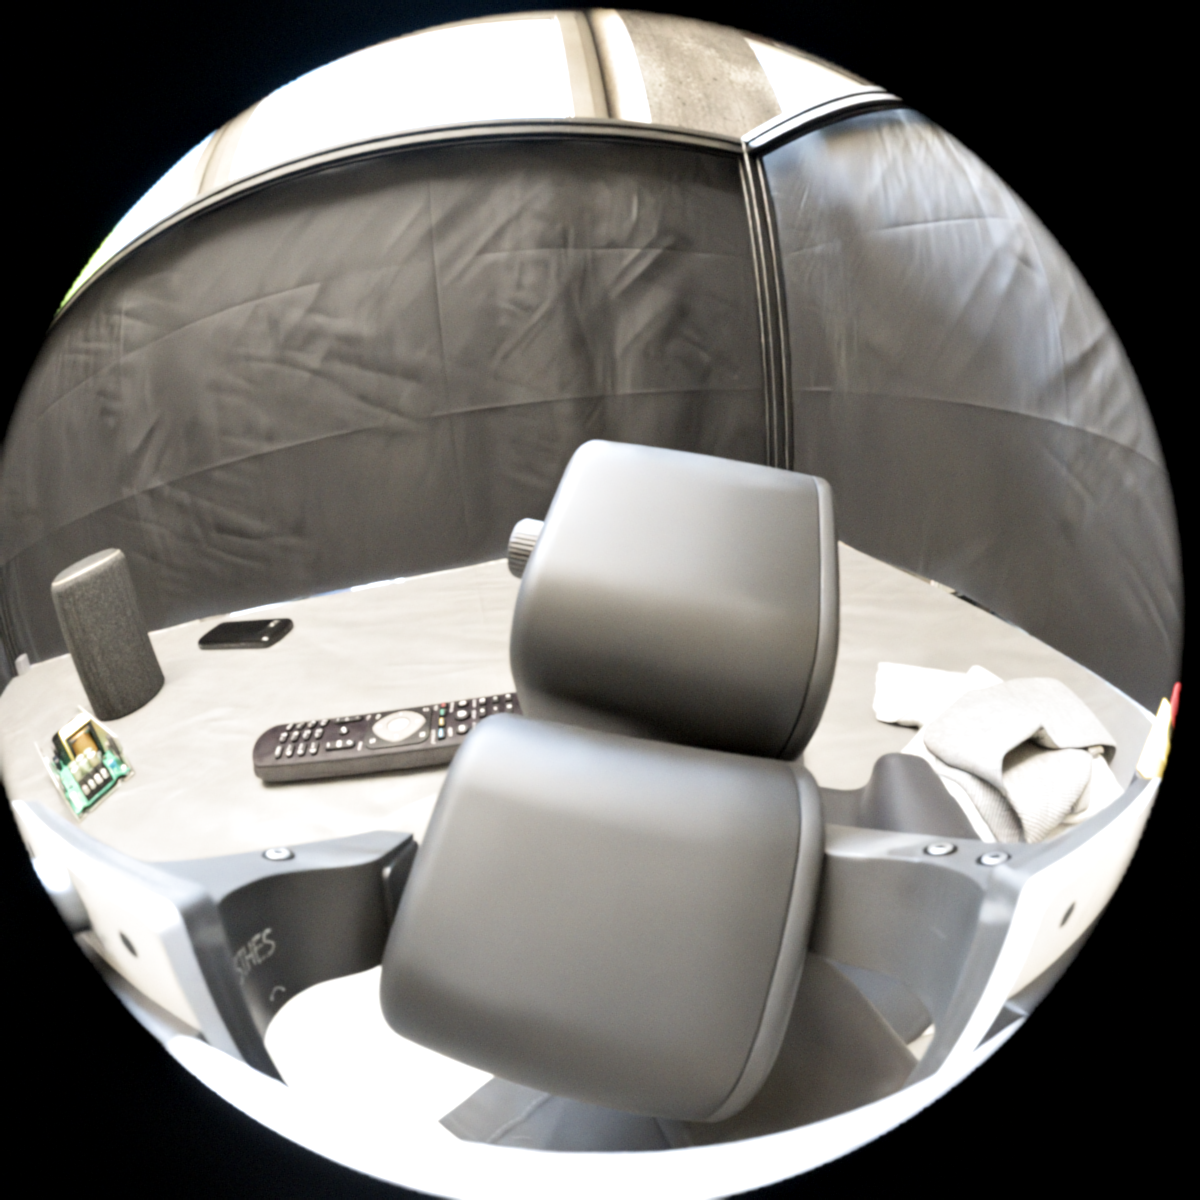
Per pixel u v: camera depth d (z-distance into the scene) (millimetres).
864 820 206
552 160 474
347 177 423
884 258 397
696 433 655
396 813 258
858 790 232
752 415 665
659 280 565
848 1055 102
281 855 71
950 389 388
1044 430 287
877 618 412
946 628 379
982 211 238
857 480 551
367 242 469
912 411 444
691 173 517
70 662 487
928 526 465
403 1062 129
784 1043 118
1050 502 300
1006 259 247
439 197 466
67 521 457
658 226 537
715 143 469
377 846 86
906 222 345
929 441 435
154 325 420
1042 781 163
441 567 637
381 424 557
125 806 245
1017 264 236
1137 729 193
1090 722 197
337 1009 147
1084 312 180
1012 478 342
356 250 469
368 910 75
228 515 540
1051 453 286
